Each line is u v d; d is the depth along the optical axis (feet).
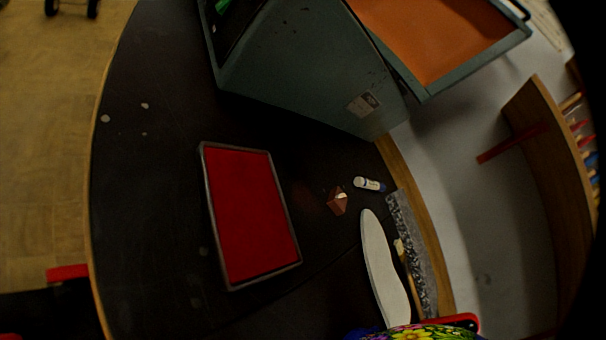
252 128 0.617
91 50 2.880
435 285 1.185
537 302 0.510
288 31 0.392
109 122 0.319
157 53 0.490
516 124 0.753
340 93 0.708
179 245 0.321
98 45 3.049
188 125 0.456
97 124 0.300
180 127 0.438
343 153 1.046
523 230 0.780
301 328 0.386
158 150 0.375
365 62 0.560
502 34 0.613
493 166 1.030
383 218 1.044
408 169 1.585
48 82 2.017
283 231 0.445
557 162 0.389
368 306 0.584
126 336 0.189
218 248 0.323
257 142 0.600
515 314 0.664
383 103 0.882
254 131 0.616
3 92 1.261
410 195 1.576
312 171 0.731
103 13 3.421
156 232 0.304
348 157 1.072
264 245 0.393
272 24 0.363
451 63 1.031
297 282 0.448
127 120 0.350
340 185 0.835
